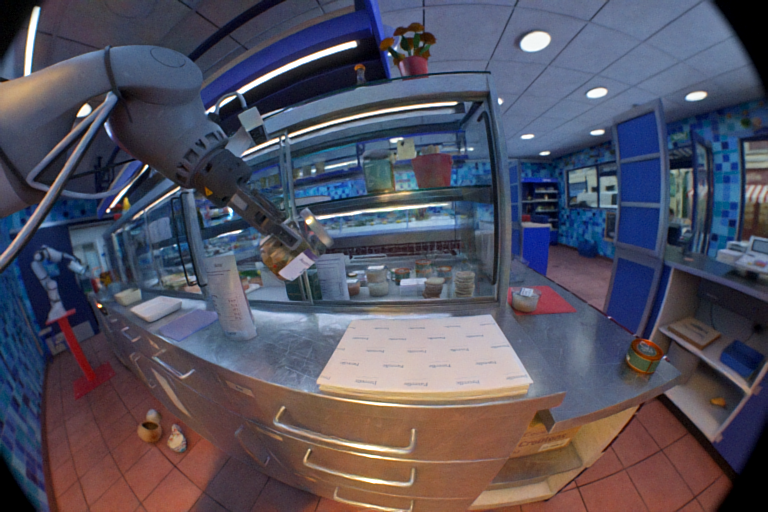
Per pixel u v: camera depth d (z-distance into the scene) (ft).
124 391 2.764
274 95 2.293
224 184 0.656
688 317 1.341
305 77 2.115
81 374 2.471
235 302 1.221
